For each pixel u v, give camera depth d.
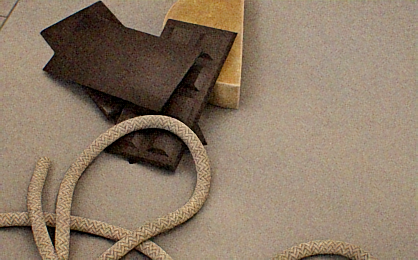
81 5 0.846
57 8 0.844
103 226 0.662
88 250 0.660
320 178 0.706
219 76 0.741
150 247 0.649
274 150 0.725
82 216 0.681
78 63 0.768
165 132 0.711
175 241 0.666
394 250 0.660
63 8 0.843
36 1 0.851
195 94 0.727
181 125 0.702
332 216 0.681
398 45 0.809
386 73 0.784
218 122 0.746
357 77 0.781
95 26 0.787
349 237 0.668
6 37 0.817
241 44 0.767
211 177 0.707
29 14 0.838
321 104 0.759
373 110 0.755
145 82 0.729
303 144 0.729
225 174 0.709
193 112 0.719
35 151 0.725
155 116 0.707
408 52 0.802
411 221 0.677
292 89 0.771
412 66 0.790
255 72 0.785
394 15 0.836
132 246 0.643
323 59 0.796
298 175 0.708
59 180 0.705
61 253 0.641
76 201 0.691
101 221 0.678
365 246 0.662
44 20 0.832
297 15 0.836
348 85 0.774
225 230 0.672
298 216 0.681
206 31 0.755
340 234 0.670
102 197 0.693
